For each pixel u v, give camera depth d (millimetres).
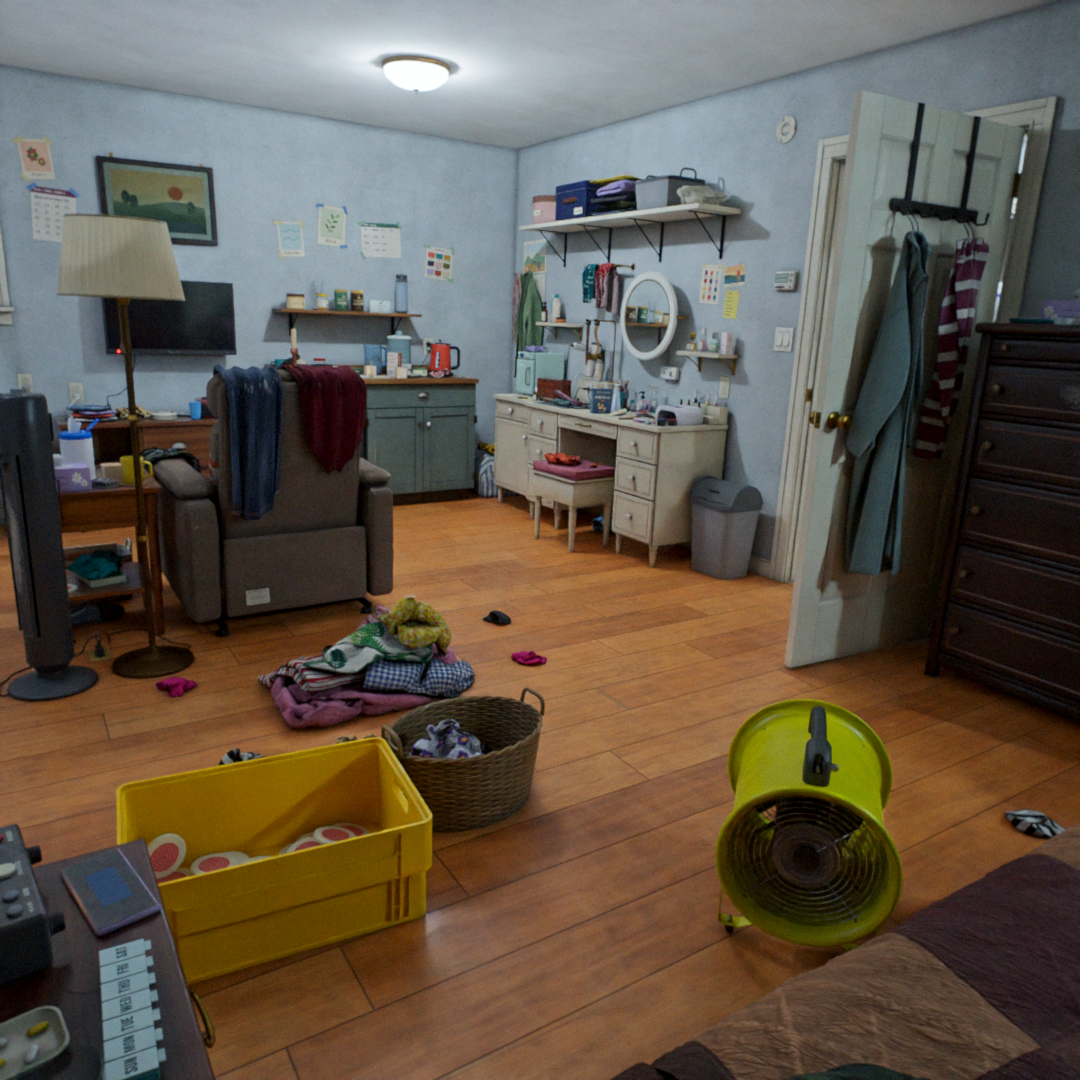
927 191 2952
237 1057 1462
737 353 4450
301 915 1695
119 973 878
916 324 2861
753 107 4185
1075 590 2742
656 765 2490
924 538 3422
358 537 3502
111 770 2344
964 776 2499
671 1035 1545
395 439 5543
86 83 4568
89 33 3784
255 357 5385
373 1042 1504
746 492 4232
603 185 4923
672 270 4802
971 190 3058
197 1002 1003
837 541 3174
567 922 1825
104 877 1049
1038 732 2798
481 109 4886
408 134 5571
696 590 4154
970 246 2969
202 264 5090
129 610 3569
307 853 1648
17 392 2582
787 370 4181
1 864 970
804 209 3993
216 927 1617
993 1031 840
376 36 3670
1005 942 961
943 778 2483
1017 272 3183
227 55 4034
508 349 6360
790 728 1923
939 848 2142
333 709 2631
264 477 3190
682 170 4355
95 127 4637
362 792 2102
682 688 3026
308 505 3396
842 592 3264
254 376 3101
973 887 1084
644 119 4865
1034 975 915
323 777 2045
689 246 4667
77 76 4518
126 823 1746
